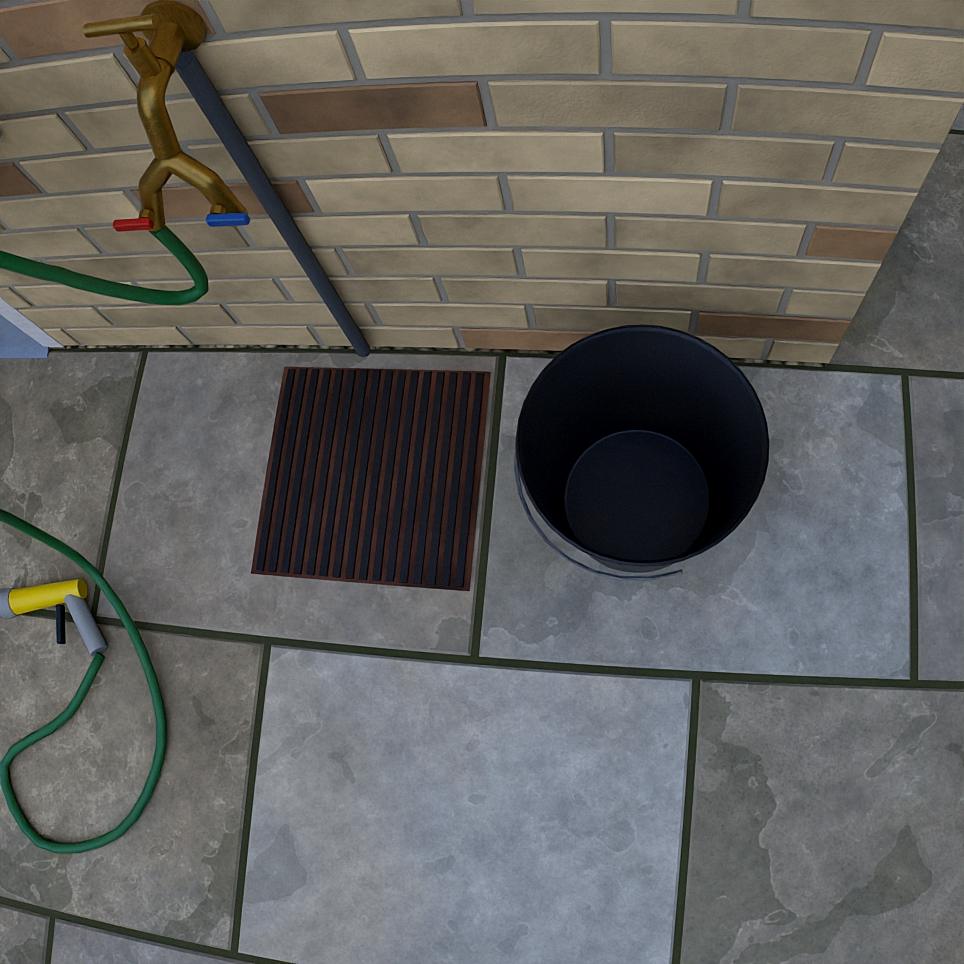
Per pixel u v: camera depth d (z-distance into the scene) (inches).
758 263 40.02
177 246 32.61
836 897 41.63
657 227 38.12
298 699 48.35
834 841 42.47
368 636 48.87
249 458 52.90
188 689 49.32
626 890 43.24
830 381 49.54
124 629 50.87
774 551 47.26
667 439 49.65
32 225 41.54
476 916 43.81
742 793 43.86
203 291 35.93
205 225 41.01
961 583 45.29
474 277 44.51
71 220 40.96
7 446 55.67
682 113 30.50
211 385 54.71
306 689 48.45
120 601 50.45
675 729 45.31
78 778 48.59
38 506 54.02
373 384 52.85
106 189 38.33
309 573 50.03
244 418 53.72
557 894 43.63
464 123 32.39
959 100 27.59
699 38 26.77
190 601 50.81
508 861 44.45
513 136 32.89
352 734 47.42
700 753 44.75
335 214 39.65
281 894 45.33
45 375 56.82
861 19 24.82
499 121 32.08
